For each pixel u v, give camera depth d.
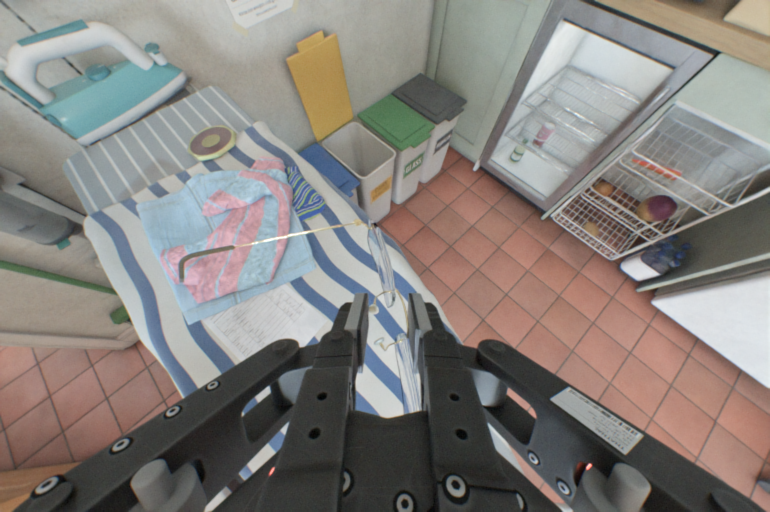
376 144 1.134
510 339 1.202
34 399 1.134
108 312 1.028
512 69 1.036
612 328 1.214
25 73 0.440
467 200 1.507
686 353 1.169
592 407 0.059
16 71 0.433
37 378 1.167
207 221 0.436
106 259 0.421
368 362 0.354
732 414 1.072
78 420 1.102
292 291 0.395
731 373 1.132
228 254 0.391
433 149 1.288
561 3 0.810
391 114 1.129
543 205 1.363
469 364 0.081
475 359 0.083
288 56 0.840
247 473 0.305
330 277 0.403
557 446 0.060
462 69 1.202
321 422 0.050
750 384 1.114
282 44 0.804
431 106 1.144
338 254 0.418
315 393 0.058
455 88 1.297
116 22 0.554
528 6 0.871
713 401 1.092
